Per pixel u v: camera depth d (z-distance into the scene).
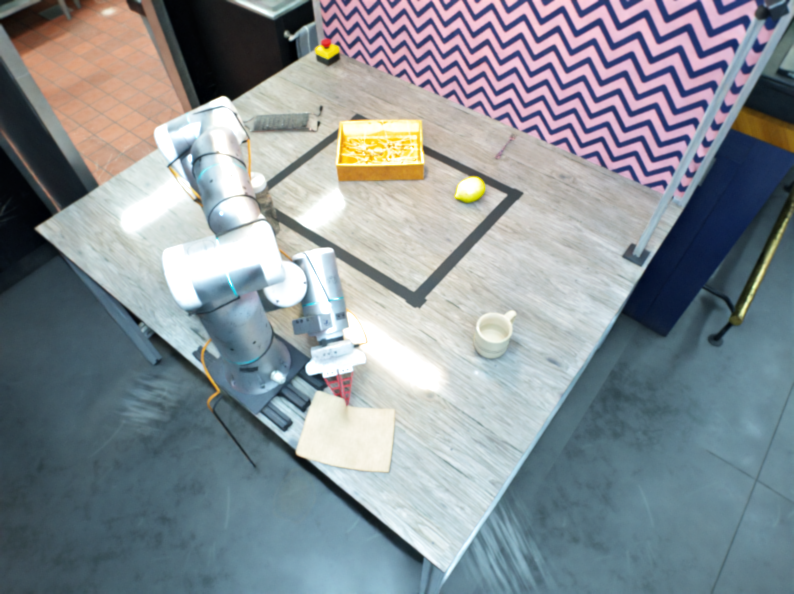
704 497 1.931
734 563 1.800
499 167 1.732
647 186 1.672
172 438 2.088
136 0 2.632
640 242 1.453
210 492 1.965
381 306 1.417
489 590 1.767
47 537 1.874
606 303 1.414
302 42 2.340
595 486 1.962
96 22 4.028
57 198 2.401
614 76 1.502
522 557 1.825
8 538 1.872
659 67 1.407
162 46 2.633
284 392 1.241
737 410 2.127
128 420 2.134
